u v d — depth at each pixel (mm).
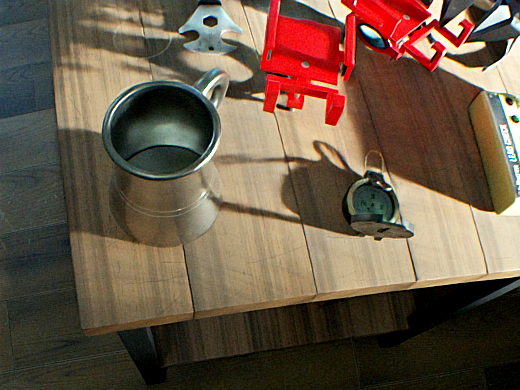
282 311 1106
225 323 1106
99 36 561
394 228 459
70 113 553
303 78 483
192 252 536
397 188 538
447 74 549
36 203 1335
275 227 537
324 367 1285
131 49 558
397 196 537
